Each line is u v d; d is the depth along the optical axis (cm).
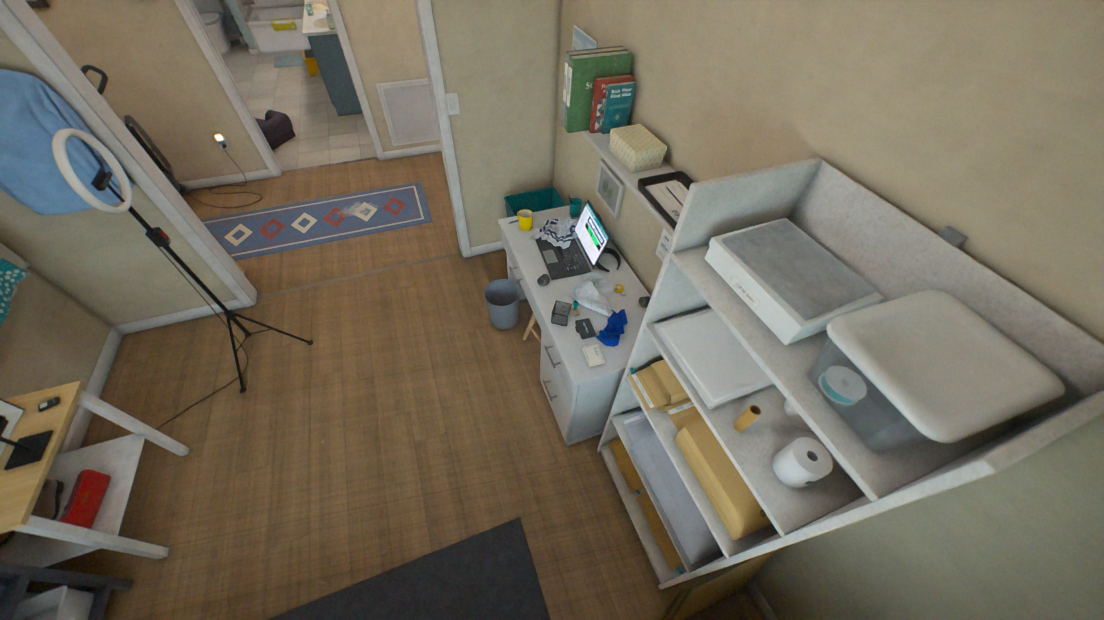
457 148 251.3
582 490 207.5
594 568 185.4
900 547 107.4
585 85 161.3
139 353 252.5
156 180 207.7
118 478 176.8
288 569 181.5
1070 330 66.6
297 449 216.6
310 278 299.2
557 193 280.0
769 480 98.4
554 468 214.3
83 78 175.9
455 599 175.8
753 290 90.1
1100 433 67.6
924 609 105.4
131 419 183.4
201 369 246.5
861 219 93.6
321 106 485.0
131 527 190.3
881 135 87.2
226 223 336.6
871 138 89.2
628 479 196.6
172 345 257.1
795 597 153.8
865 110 88.9
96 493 168.5
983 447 67.1
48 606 157.0
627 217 203.1
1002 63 67.6
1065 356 67.9
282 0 609.8
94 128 181.1
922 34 76.4
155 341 258.7
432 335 268.7
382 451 217.3
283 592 176.0
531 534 193.6
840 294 87.0
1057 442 73.0
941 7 72.9
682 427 136.9
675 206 139.9
